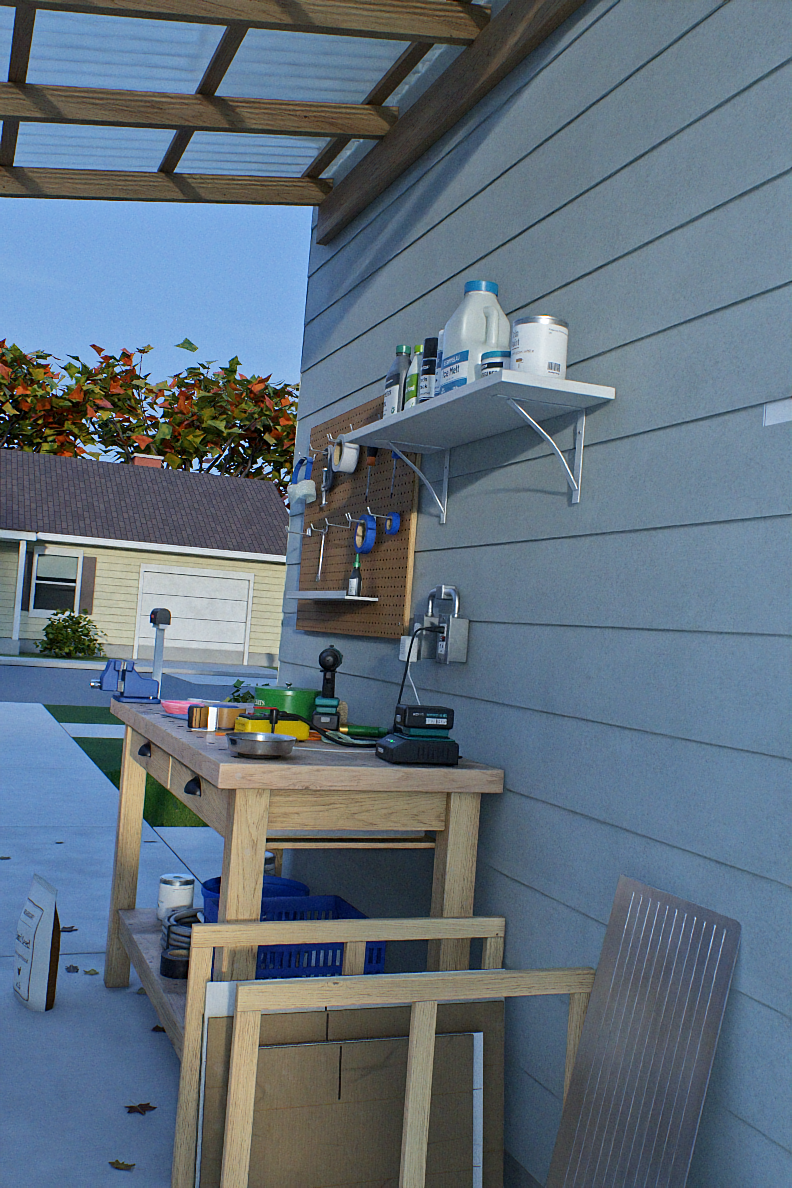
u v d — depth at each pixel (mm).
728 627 1811
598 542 2205
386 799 2427
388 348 3392
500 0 2841
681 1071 1751
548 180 2519
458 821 2463
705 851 1820
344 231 3890
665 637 1976
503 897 2447
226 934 2190
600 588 2179
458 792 2429
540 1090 2245
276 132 3339
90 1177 2417
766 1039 1665
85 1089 2850
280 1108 2109
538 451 2453
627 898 1963
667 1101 1760
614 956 1951
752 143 1861
